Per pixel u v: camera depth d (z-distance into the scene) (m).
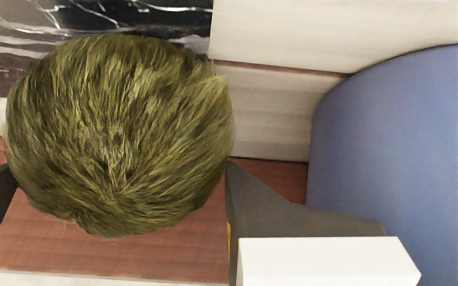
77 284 0.241
